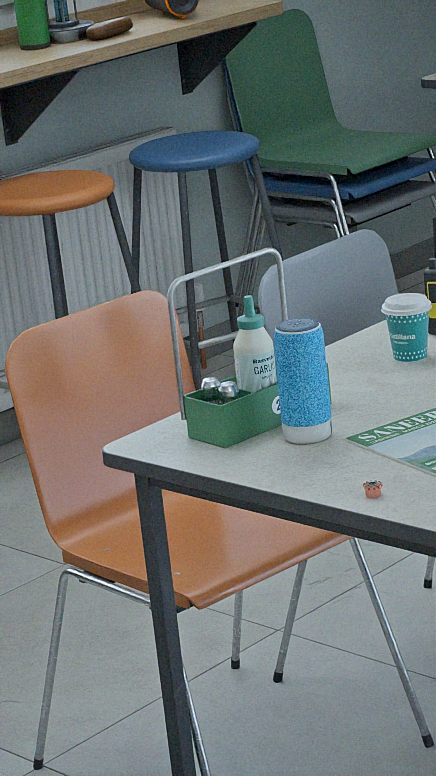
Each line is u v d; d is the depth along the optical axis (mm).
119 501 3608
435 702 3757
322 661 3968
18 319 5248
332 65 6153
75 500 3551
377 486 2781
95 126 5478
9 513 4911
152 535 3129
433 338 3454
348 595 4250
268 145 5813
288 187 5705
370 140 5825
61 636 4207
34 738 3791
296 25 5930
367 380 3277
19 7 5022
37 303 5287
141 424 3651
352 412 3137
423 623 4083
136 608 4301
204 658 4037
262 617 4192
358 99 6266
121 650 4113
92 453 3580
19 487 5075
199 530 3524
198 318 5785
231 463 2978
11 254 5196
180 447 3068
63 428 3541
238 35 5500
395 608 4165
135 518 3592
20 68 4801
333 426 3085
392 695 3802
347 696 3817
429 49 6487
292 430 3018
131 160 5157
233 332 5200
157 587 3160
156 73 5615
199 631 4159
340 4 6137
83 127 5446
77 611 4318
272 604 4248
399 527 2698
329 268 3842
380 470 2887
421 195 5762
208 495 3016
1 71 4779
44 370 3517
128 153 5444
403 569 4347
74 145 5432
